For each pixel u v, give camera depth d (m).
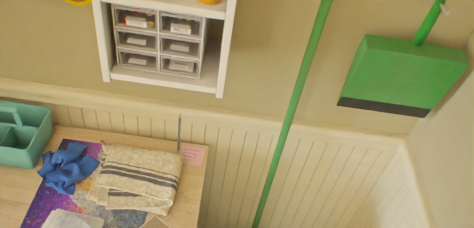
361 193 1.422
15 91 1.162
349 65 1.036
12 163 1.114
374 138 1.183
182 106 1.170
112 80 1.139
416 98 0.992
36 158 1.135
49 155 1.152
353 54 1.011
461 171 0.906
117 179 1.105
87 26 1.016
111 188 1.094
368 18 0.937
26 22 1.021
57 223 1.006
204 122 1.210
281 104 1.151
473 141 0.876
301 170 1.359
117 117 1.246
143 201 1.076
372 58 0.895
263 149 1.298
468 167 0.881
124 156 1.162
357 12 0.928
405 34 0.958
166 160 1.166
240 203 1.531
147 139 1.262
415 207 1.070
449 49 0.901
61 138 1.224
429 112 1.032
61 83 1.163
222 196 1.508
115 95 1.169
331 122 1.186
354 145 1.227
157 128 1.267
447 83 0.935
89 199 1.079
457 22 0.922
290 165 1.347
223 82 0.852
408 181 1.105
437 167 1.014
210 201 1.538
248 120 1.172
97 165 1.161
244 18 0.963
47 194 1.079
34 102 1.228
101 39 0.800
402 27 0.946
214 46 0.983
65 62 1.106
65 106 1.230
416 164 1.116
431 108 1.018
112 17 0.830
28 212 1.033
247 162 1.352
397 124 1.170
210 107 1.181
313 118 1.180
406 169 1.124
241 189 1.466
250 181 1.427
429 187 1.039
